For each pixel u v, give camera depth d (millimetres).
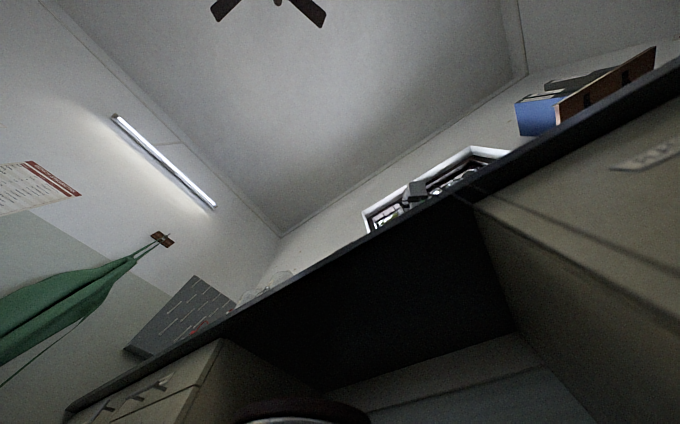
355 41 2064
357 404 679
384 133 2513
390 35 2043
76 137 1448
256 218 2832
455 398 566
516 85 2041
